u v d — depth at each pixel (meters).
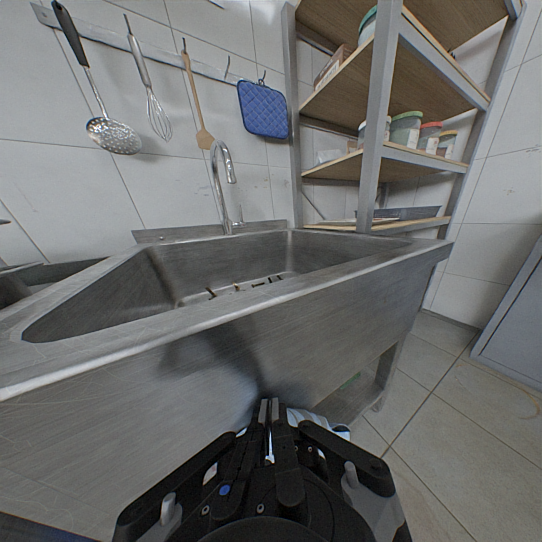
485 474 0.436
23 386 0.070
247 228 0.705
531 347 0.596
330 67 0.545
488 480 0.426
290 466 0.078
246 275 0.671
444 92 0.581
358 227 0.525
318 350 0.194
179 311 0.122
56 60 0.370
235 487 0.069
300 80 0.636
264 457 0.105
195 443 0.141
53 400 0.076
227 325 0.111
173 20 0.434
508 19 0.579
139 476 0.122
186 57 0.439
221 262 0.605
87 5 0.367
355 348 0.248
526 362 0.617
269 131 0.600
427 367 0.735
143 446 0.115
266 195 0.716
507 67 0.643
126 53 0.414
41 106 0.379
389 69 0.363
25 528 0.144
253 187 0.677
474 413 0.564
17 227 0.416
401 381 0.682
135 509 0.069
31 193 0.410
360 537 0.056
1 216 0.399
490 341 0.684
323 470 0.095
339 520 0.061
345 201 0.971
